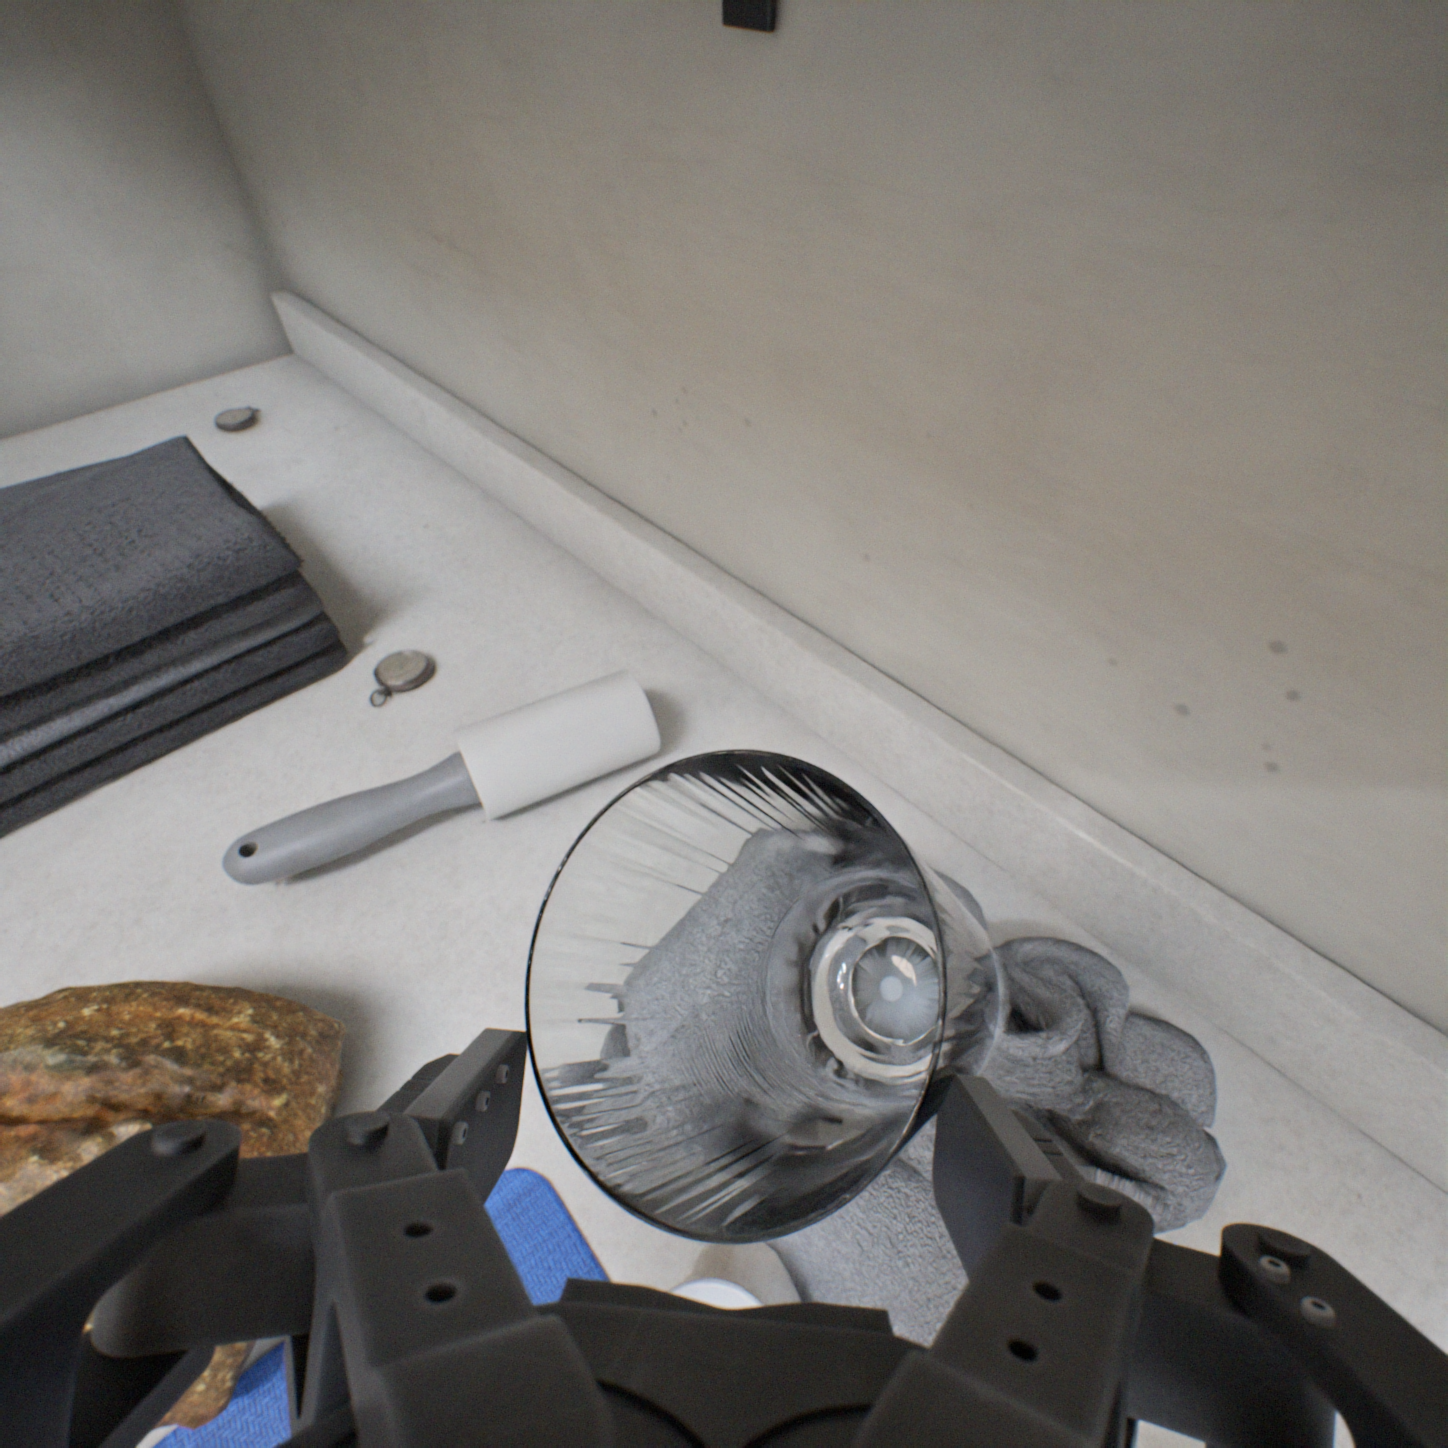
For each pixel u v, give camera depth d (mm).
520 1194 313
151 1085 275
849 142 289
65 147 663
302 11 515
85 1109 263
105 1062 267
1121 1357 68
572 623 549
